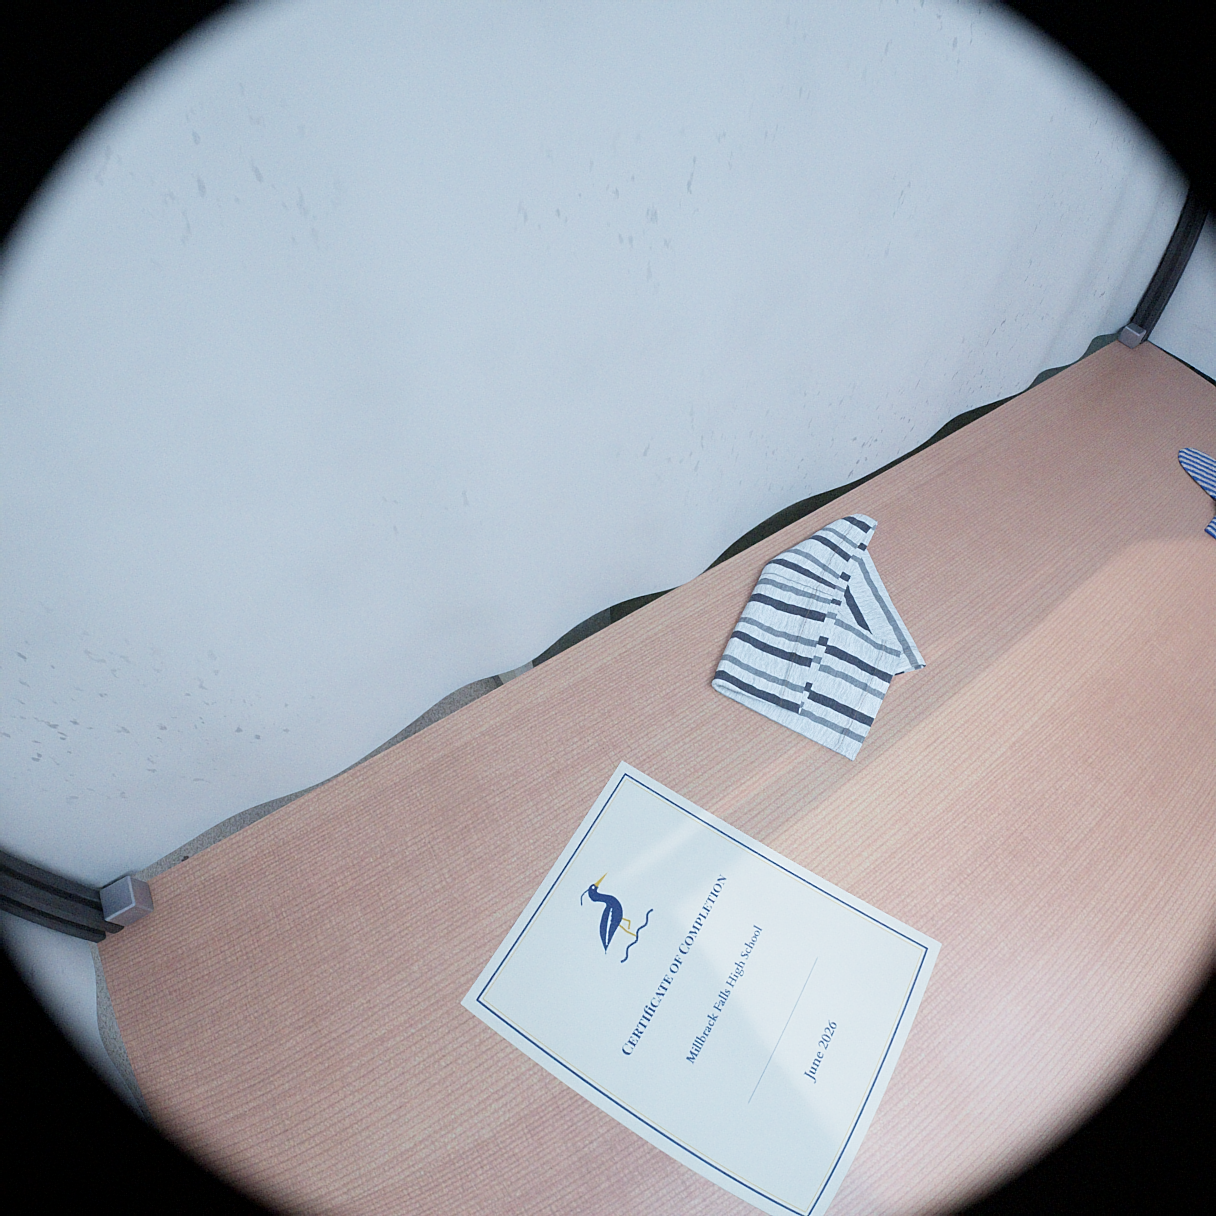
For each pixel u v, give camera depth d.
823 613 0.570
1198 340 0.817
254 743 0.432
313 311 0.269
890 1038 0.387
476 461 0.376
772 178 0.350
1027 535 0.646
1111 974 0.396
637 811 0.488
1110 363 0.841
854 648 0.556
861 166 0.388
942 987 0.404
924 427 0.704
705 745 0.520
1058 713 0.524
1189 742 0.498
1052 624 0.579
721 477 0.535
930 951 0.418
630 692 0.552
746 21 0.265
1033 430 0.749
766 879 0.455
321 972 0.423
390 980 0.420
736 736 0.524
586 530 0.499
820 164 0.368
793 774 0.503
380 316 0.283
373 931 0.440
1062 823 0.467
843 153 0.372
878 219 0.431
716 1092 0.374
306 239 0.244
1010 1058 0.372
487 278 0.301
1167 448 0.729
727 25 0.261
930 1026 0.390
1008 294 0.617
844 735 0.518
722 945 0.429
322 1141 0.356
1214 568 0.612
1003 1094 0.358
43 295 0.195
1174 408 0.780
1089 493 0.682
